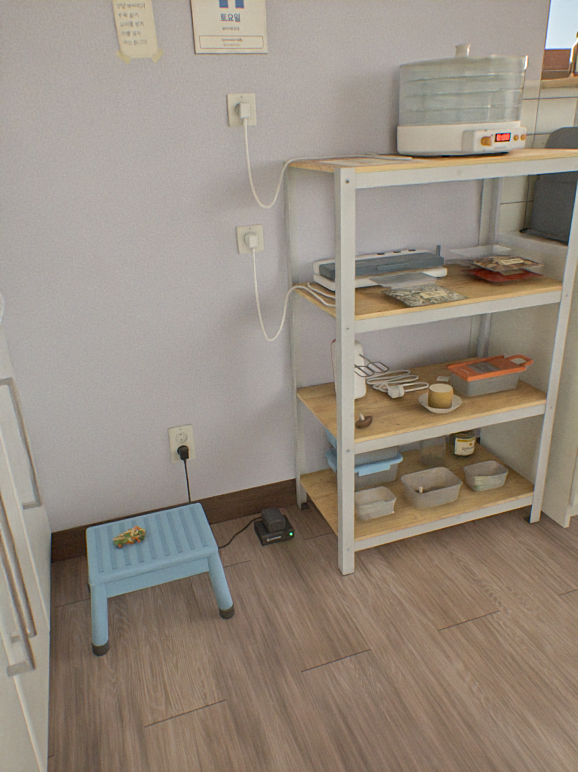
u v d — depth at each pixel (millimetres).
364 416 1744
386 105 1729
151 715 1385
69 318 1647
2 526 942
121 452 1838
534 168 1506
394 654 1514
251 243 1702
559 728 1321
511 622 1596
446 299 1523
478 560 1821
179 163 1600
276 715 1372
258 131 1638
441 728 1329
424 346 2071
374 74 1687
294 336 1843
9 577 897
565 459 1890
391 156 1565
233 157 1640
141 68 1494
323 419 1736
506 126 1498
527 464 2066
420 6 1664
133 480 1885
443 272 1786
